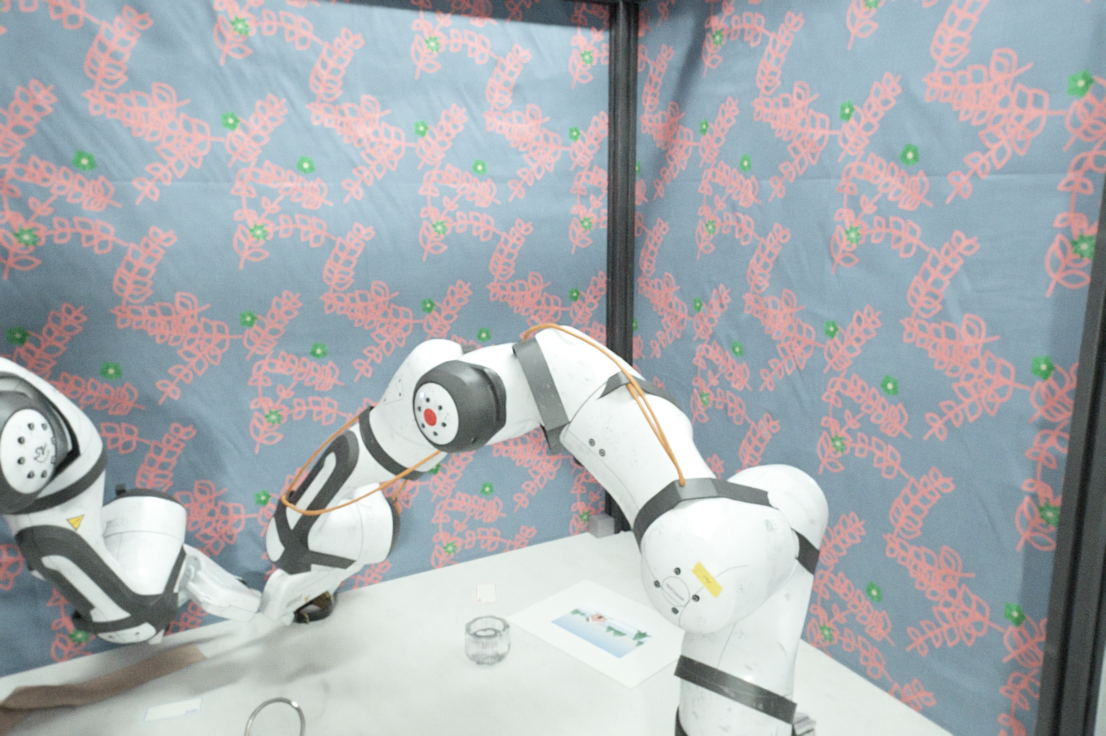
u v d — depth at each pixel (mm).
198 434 1284
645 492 768
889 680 1151
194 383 1268
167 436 1263
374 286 1378
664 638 1290
